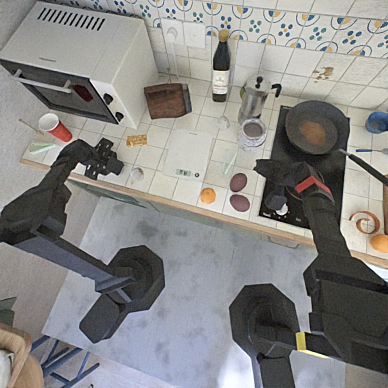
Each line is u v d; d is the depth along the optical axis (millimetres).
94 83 654
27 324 1161
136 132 876
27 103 855
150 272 657
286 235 706
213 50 790
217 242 696
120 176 817
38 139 898
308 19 615
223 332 615
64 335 641
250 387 572
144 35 741
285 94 880
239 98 895
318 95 839
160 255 696
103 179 819
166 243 707
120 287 543
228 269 668
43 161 862
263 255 674
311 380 569
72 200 1244
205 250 691
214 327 620
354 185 744
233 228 988
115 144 865
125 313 640
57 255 368
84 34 709
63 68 666
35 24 738
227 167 783
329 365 576
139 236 720
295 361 583
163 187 791
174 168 792
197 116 880
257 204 746
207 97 908
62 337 640
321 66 729
